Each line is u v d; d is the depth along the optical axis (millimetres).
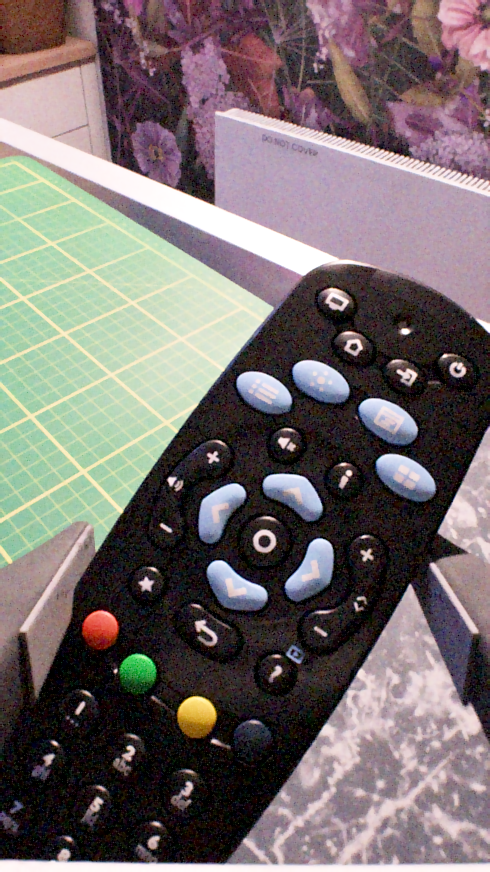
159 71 1418
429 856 181
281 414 133
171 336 356
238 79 1305
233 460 135
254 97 1308
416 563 124
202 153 1486
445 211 1108
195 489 131
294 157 1235
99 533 259
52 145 558
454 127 1095
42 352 343
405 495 126
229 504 128
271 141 1245
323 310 138
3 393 318
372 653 226
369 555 124
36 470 282
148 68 1432
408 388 131
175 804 117
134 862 118
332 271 142
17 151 557
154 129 1534
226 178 1374
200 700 120
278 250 433
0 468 283
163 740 120
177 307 377
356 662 120
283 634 122
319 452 130
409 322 137
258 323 368
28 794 122
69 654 126
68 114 1529
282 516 127
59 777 121
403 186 1129
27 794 122
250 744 118
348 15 1091
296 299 140
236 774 118
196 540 127
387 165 1124
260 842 183
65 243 429
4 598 110
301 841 183
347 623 121
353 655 121
